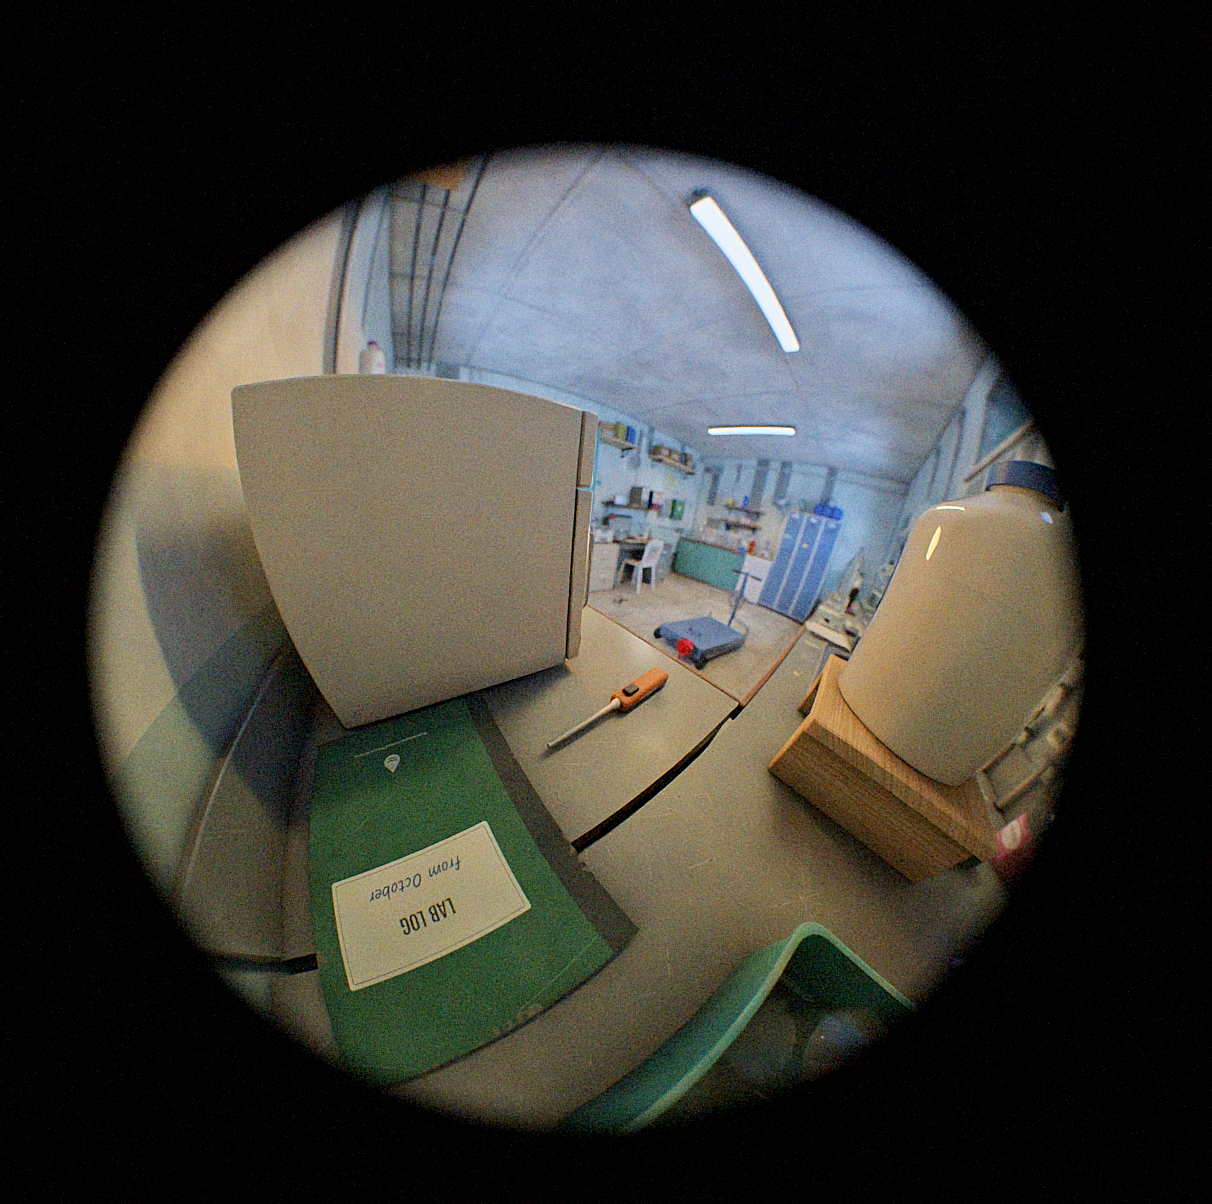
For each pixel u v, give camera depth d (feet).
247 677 0.448
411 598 0.682
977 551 0.216
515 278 2.192
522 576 0.889
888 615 0.529
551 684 1.169
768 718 1.055
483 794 0.615
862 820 0.479
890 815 0.401
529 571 0.896
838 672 0.853
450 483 0.595
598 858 0.540
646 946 0.346
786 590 11.481
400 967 0.209
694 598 12.490
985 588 0.209
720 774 0.789
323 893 0.268
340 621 0.566
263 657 0.550
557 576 0.981
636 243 1.402
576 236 1.337
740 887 0.449
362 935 0.233
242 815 0.245
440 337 3.705
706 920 0.387
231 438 0.290
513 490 0.714
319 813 0.421
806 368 3.247
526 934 0.331
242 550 0.455
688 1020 0.184
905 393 2.074
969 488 1.323
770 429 7.098
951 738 0.291
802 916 0.340
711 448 12.157
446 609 0.772
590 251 1.637
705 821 0.635
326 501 0.415
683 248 1.346
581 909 0.391
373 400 0.363
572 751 0.852
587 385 7.086
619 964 0.311
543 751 0.838
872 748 0.474
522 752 0.823
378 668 0.701
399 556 0.605
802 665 1.552
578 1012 0.218
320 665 0.566
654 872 0.508
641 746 0.895
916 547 0.414
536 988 0.237
